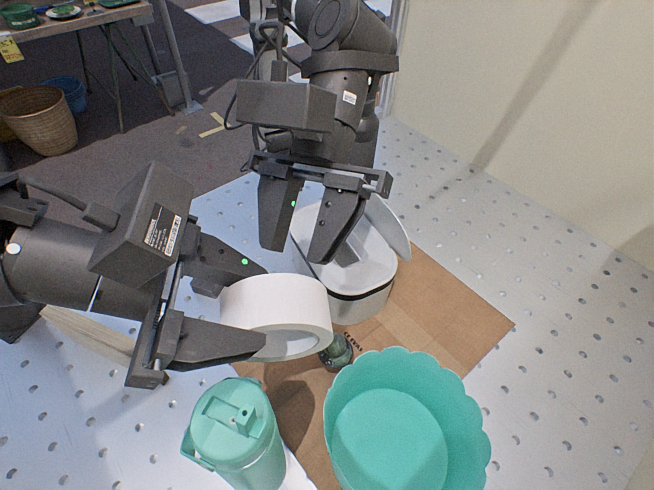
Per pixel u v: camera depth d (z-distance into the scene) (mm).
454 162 948
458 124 920
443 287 699
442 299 682
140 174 242
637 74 610
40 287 244
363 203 353
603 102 665
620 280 723
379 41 353
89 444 521
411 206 841
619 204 726
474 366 602
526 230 802
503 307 678
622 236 750
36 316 639
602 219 765
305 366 596
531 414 570
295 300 326
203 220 799
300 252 629
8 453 512
